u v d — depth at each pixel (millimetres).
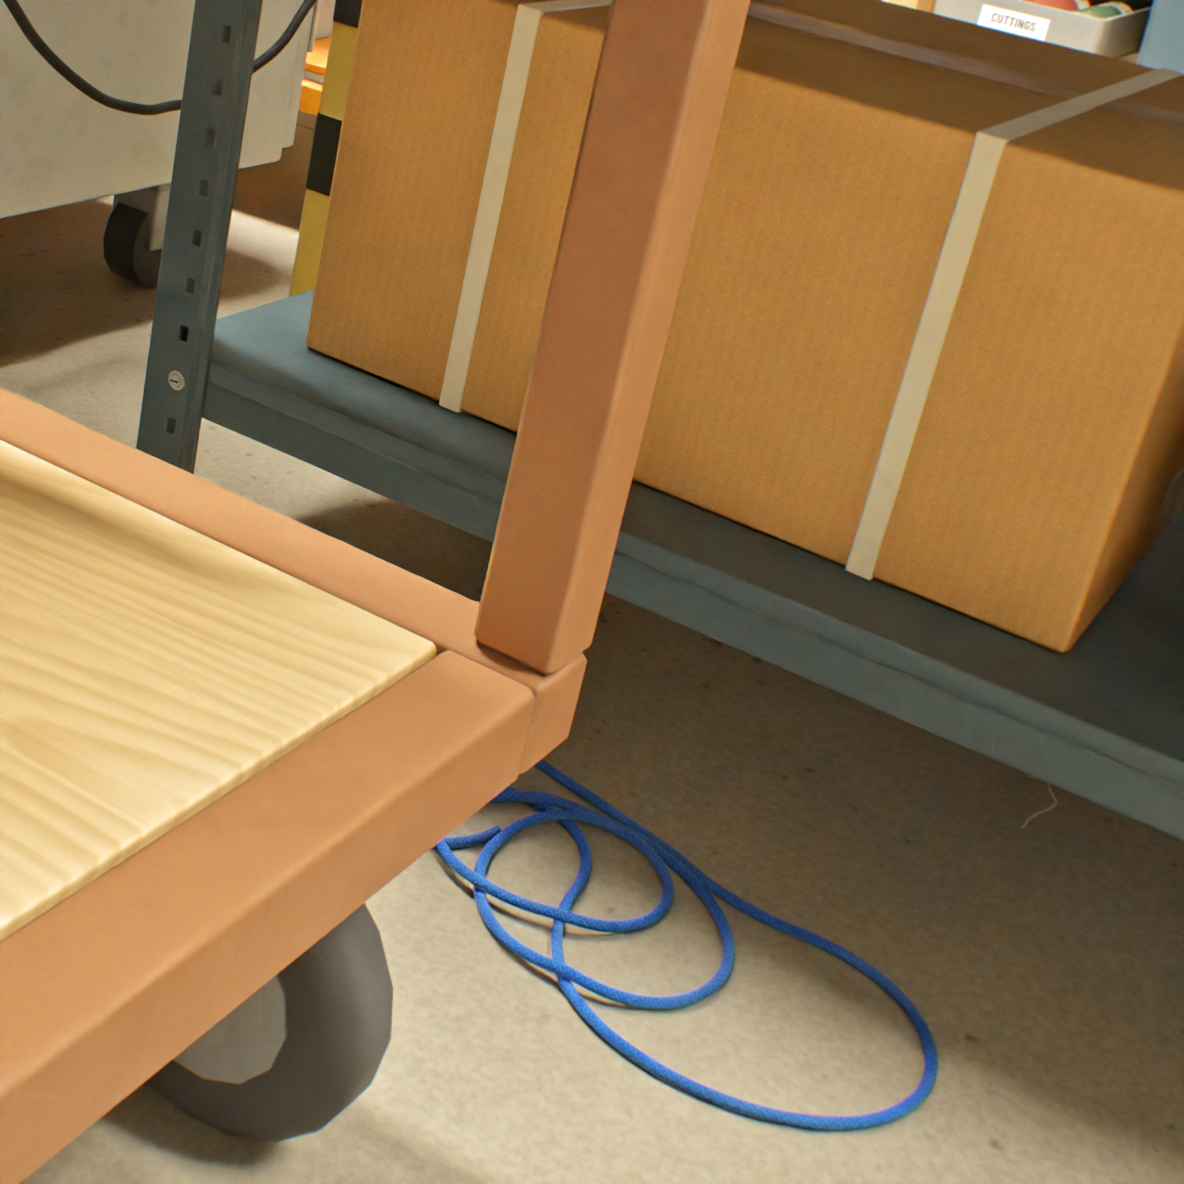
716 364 831
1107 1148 707
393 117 896
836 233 785
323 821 482
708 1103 693
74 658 536
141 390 1237
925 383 778
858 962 782
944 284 764
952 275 761
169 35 1245
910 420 785
